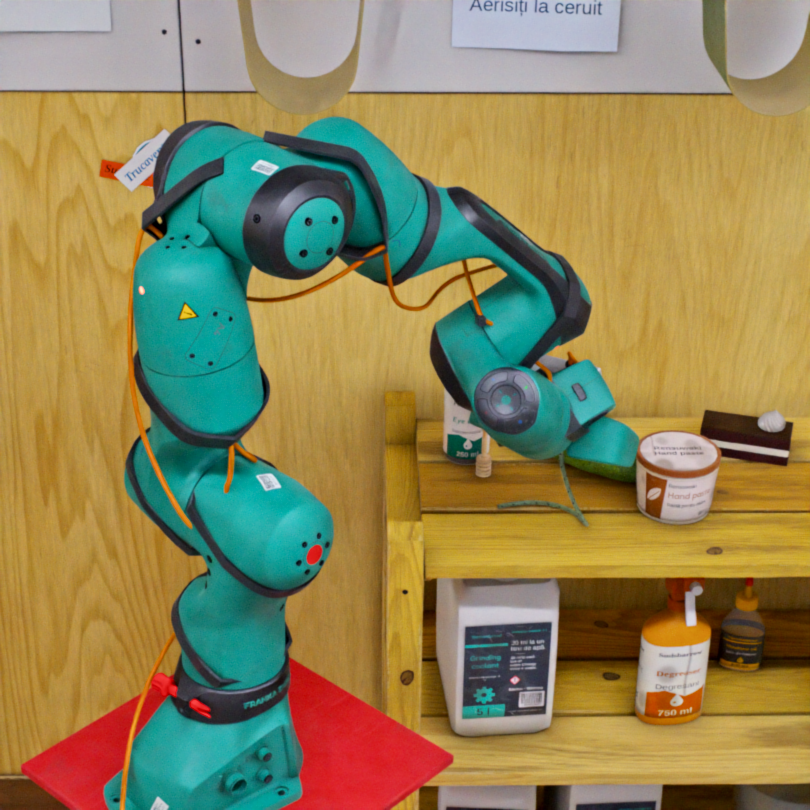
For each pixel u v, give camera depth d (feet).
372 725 6.379
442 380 6.111
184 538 5.618
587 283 7.691
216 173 5.053
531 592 7.185
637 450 7.088
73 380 7.871
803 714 7.744
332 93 6.731
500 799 7.780
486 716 7.452
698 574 6.860
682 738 7.560
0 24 7.031
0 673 8.671
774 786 8.893
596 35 7.093
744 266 7.668
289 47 7.137
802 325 7.817
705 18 6.899
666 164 7.425
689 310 7.768
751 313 7.782
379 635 8.609
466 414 7.359
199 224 5.119
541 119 7.313
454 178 7.434
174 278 5.031
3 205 7.448
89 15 7.043
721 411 8.026
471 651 7.272
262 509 5.384
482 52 7.165
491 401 5.872
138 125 7.286
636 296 7.728
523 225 7.548
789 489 7.347
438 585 7.763
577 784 7.378
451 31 7.119
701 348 7.863
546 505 7.212
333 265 7.621
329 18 7.081
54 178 7.393
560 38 7.100
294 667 6.681
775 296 7.743
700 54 7.190
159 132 7.303
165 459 5.464
